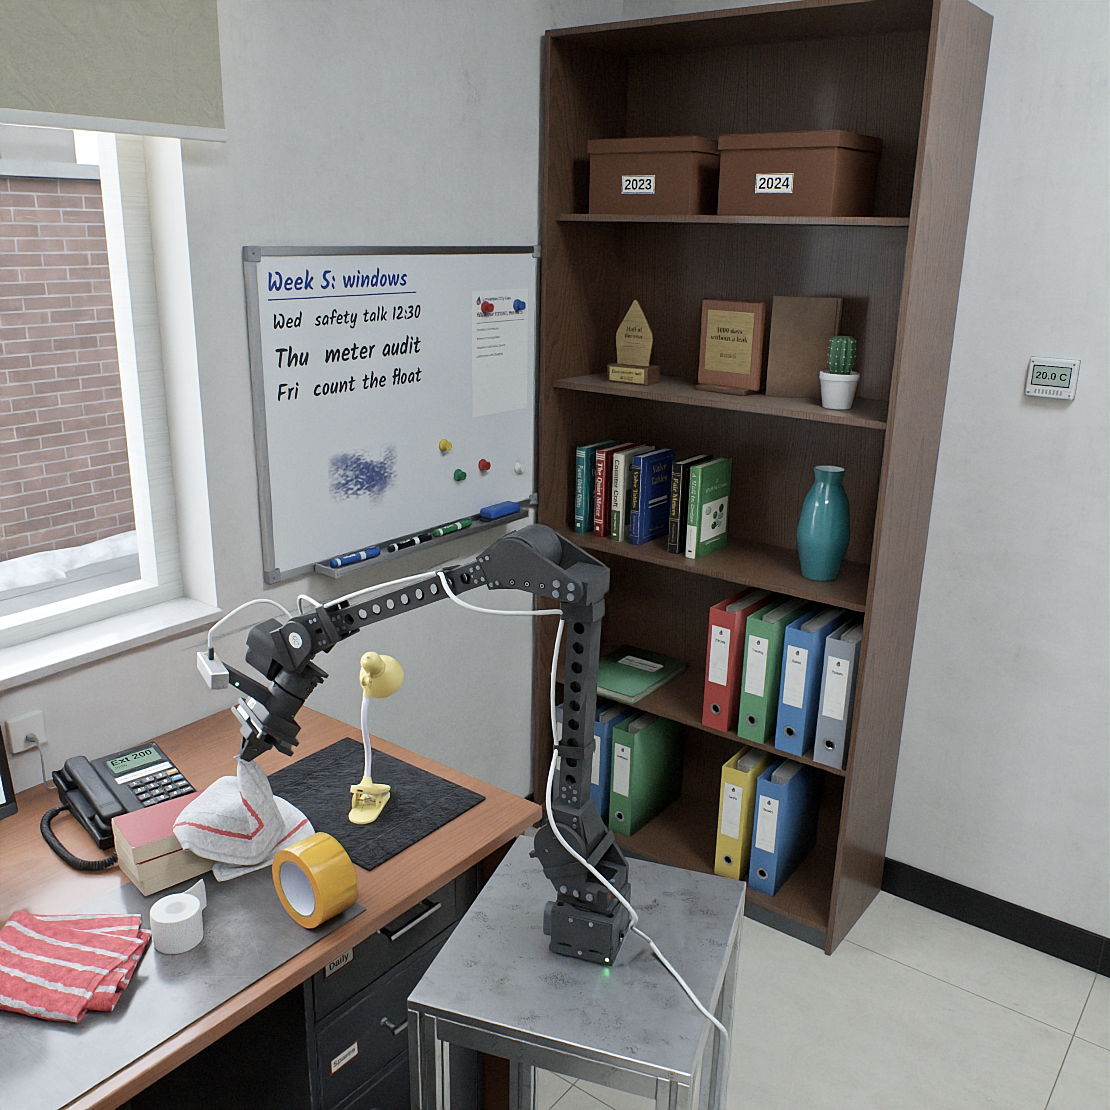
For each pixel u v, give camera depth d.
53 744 1.812
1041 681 2.432
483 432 2.552
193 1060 1.783
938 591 2.533
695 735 3.054
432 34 2.187
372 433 2.257
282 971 1.349
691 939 1.439
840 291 2.492
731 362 2.532
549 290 2.615
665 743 2.959
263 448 2.027
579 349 2.766
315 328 2.076
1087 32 2.081
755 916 2.667
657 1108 1.235
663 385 2.651
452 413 2.449
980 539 2.444
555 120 2.505
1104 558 2.288
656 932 1.452
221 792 1.592
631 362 2.678
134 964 1.324
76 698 1.830
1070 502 2.305
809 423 2.617
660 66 2.639
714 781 3.050
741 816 2.648
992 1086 2.156
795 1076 2.176
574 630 1.309
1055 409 2.280
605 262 2.783
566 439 2.799
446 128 2.273
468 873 1.782
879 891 2.794
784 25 2.237
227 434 1.976
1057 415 2.280
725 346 2.534
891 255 2.400
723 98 2.558
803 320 2.440
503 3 2.336
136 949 1.336
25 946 1.328
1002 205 2.251
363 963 1.604
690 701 2.785
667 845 2.860
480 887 1.819
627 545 2.726
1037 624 2.408
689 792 3.115
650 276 2.796
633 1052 1.237
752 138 2.267
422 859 1.597
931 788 2.661
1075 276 2.196
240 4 1.819
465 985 1.343
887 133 2.343
